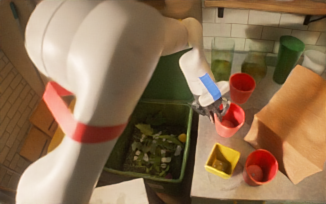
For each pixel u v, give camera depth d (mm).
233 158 552
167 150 1083
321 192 435
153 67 149
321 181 454
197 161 612
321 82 514
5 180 1273
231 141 632
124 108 140
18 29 1008
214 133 667
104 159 164
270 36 720
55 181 135
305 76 549
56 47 112
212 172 531
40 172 146
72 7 110
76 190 149
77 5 110
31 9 883
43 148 1482
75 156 129
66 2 113
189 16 770
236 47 824
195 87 487
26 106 1557
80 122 117
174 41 283
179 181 828
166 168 1072
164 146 1104
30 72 1385
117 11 107
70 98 1570
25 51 1178
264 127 487
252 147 598
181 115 1204
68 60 110
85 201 172
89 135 124
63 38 108
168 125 1330
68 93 178
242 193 507
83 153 132
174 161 1115
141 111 1270
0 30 1038
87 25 104
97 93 112
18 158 1440
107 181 1463
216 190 535
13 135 1399
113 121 136
